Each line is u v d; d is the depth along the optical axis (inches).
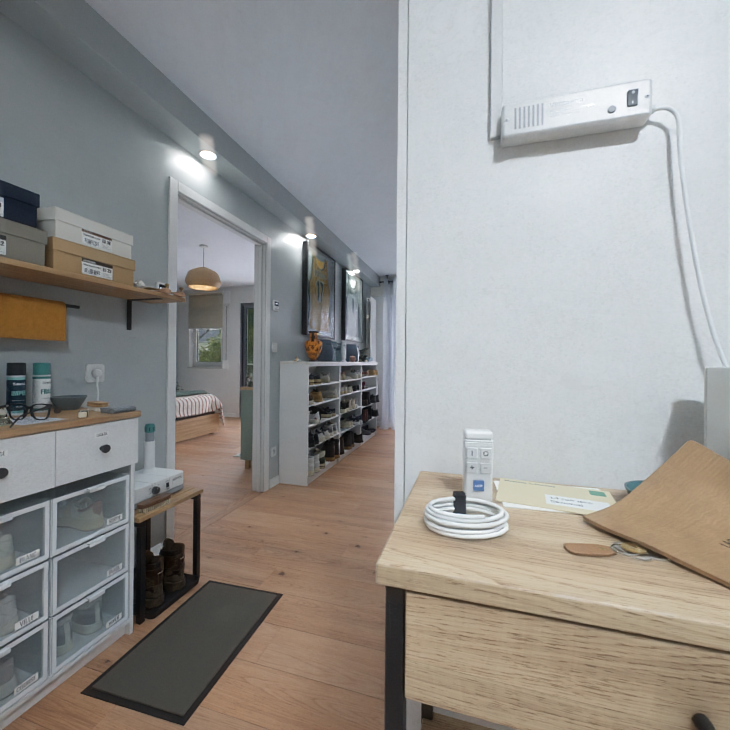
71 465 46.42
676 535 16.14
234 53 64.92
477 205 25.96
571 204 24.23
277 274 123.46
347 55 65.13
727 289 21.79
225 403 272.14
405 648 13.99
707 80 22.13
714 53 22.04
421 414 27.03
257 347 116.83
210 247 176.59
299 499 110.15
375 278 222.91
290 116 81.50
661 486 18.74
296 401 123.09
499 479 24.48
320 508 103.58
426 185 27.02
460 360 26.24
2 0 49.21
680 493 18.20
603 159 23.71
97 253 55.24
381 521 95.48
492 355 25.61
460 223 26.29
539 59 24.85
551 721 12.49
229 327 271.52
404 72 27.63
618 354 23.40
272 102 77.14
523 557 14.68
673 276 22.57
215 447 175.00
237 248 177.77
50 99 56.92
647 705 11.69
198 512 69.47
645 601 12.02
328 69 68.29
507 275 25.36
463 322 26.19
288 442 123.87
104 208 65.38
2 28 51.06
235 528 90.74
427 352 26.92
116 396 67.87
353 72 68.94
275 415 122.92
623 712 11.88
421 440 27.01
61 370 58.75
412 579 13.75
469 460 20.16
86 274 53.88
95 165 63.77
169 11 57.21
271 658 51.19
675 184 22.57
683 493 18.16
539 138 24.23
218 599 63.20
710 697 11.22
